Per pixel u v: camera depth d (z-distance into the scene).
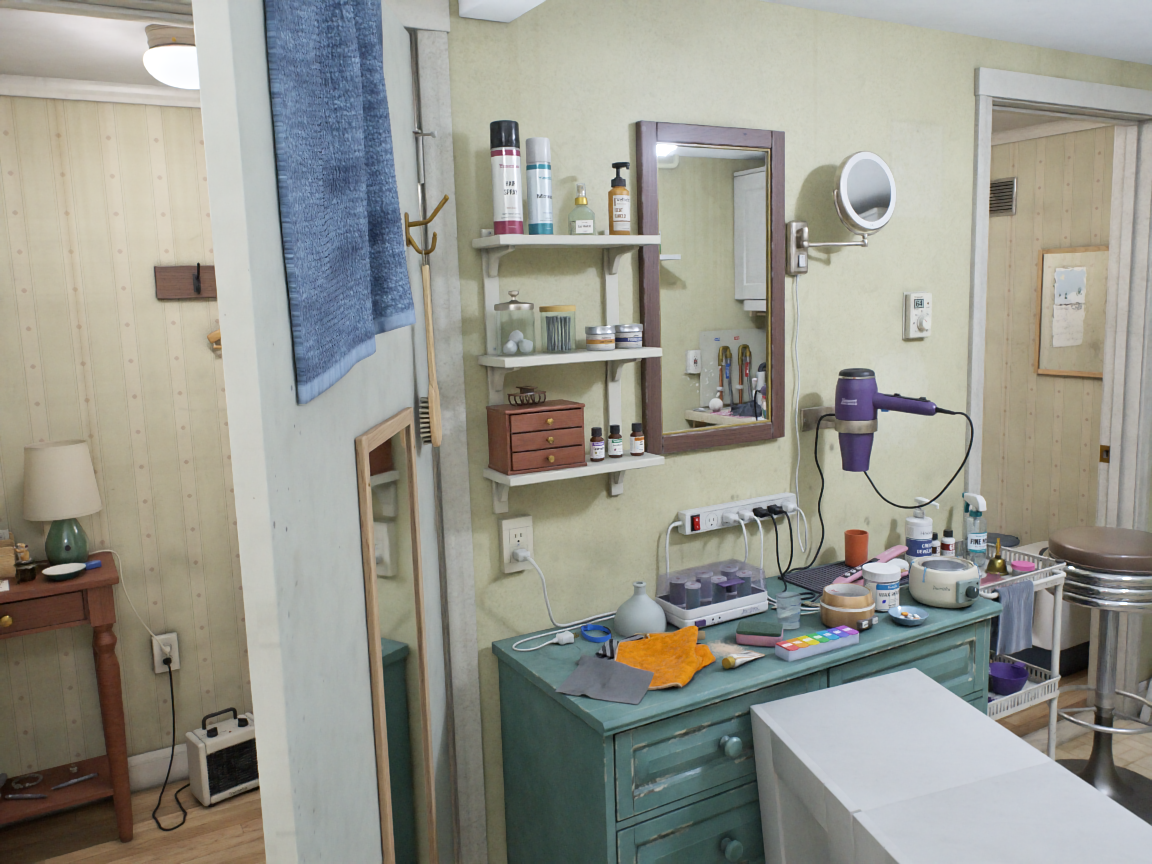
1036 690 2.423
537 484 1.989
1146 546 2.599
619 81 1.982
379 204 1.295
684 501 2.192
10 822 2.813
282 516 0.981
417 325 1.737
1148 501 3.166
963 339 2.626
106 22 2.152
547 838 1.839
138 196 2.815
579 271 1.984
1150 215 3.018
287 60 0.994
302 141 1.027
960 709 1.649
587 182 1.970
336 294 1.146
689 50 2.062
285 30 0.990
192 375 2.946
